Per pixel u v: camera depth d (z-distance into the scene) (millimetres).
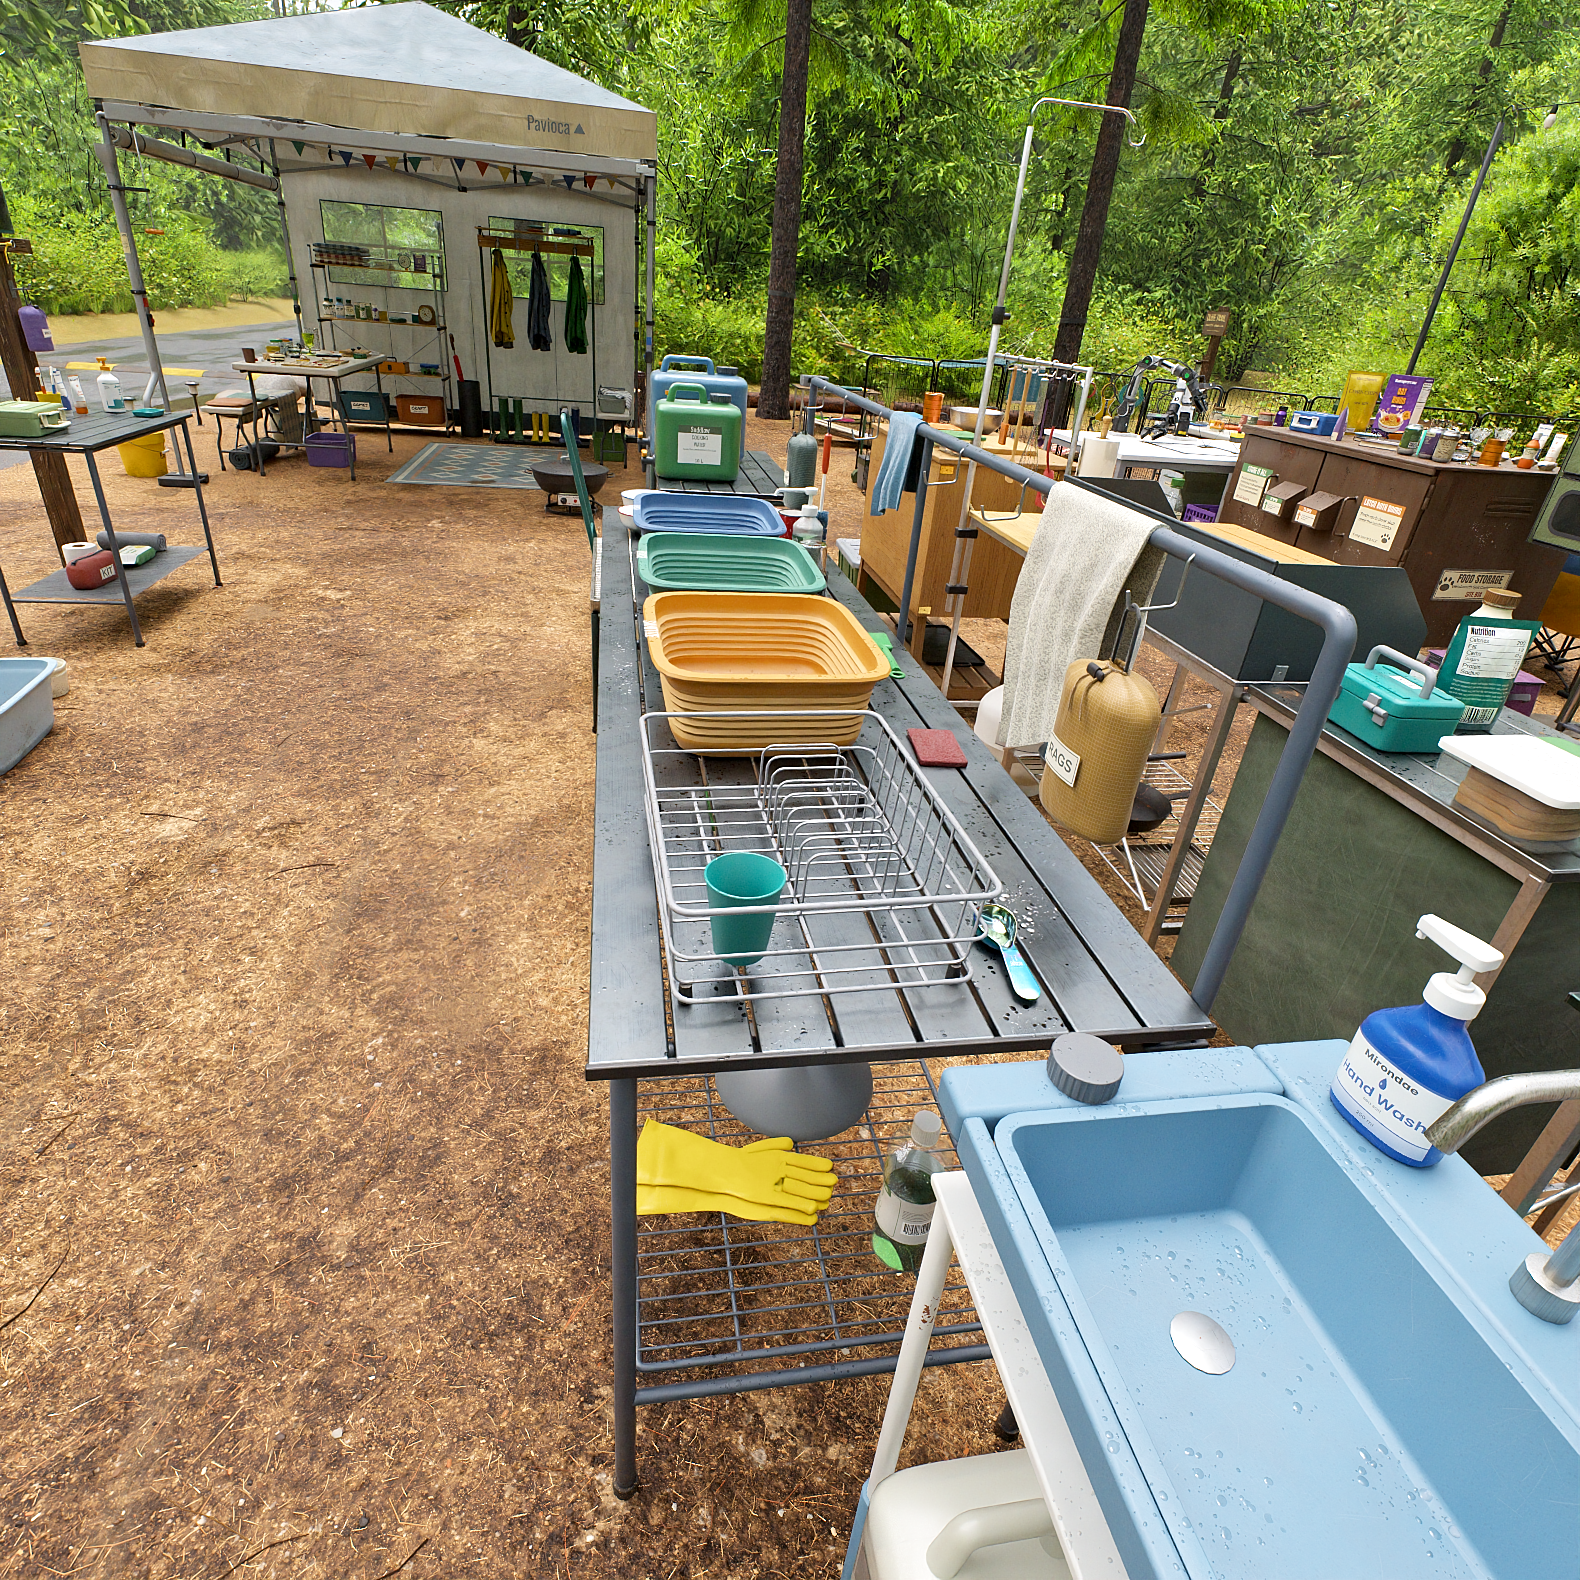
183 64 4882
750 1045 777
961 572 2890
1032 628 1156
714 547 1854
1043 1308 520
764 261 15405
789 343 11283
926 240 15678
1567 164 10042
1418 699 1333
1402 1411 558
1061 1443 550
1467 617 1402
